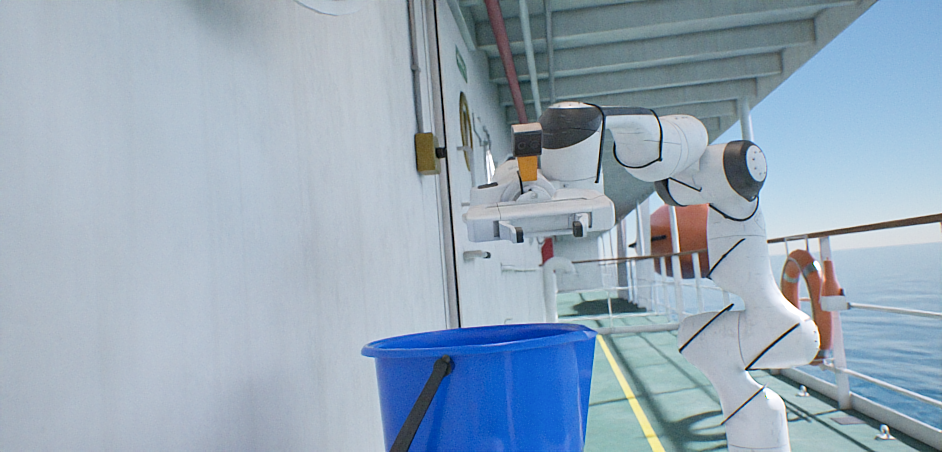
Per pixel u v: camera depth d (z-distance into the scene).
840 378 4.215
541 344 0.724
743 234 1.364
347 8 0.905
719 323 1.364
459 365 0.721
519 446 0.723
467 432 0.718
